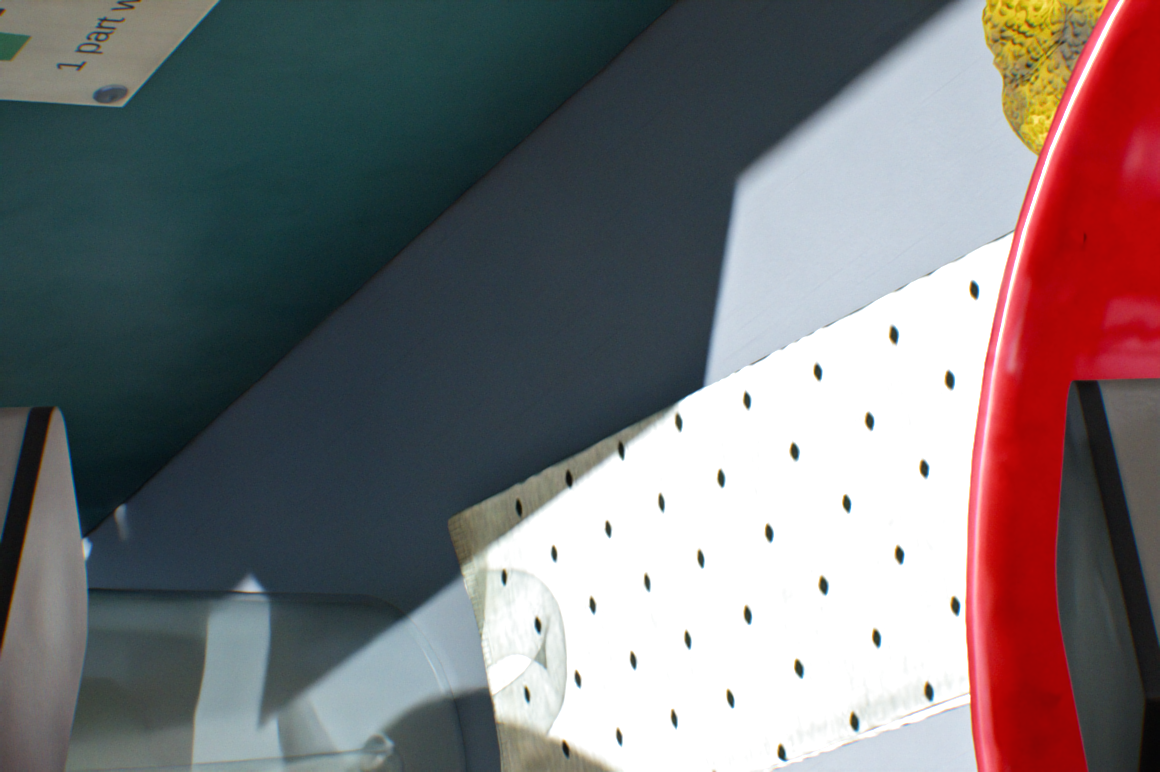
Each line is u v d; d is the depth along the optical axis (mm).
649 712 800
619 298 824
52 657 232
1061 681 509
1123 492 223
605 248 829
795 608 755
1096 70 485
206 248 865
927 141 734
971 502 504
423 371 894
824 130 762
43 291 863
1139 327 508
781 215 774
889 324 733
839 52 758
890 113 744
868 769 748
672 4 808
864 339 739
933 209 732
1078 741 508
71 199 817
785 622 758
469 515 862
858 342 741
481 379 872
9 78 746
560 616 826
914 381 726
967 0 724
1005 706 504
